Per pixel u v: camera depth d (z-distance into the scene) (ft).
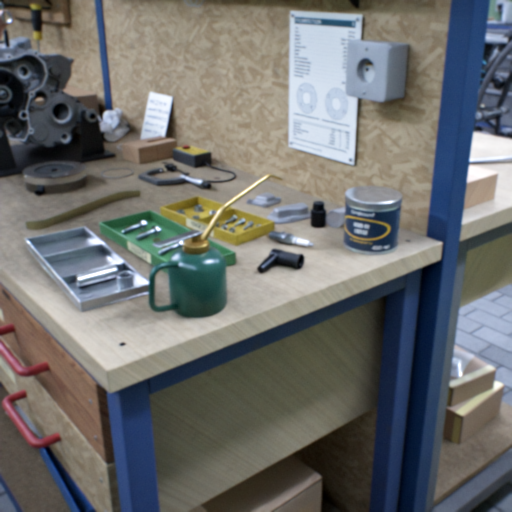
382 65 3.271
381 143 3.647
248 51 4.369
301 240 3.388
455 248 3.531
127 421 2.577
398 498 4.327
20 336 3.508
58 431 3.386
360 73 3.437
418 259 3.363
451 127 3.239
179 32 4.968
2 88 4.519
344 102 3.761
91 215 3.880
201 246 2.659
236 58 4.492
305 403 3.607
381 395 3.867
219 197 4.175
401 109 3.474
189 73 5.004
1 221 3.796
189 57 4.948
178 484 3.178
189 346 2.567
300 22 3.878
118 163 4.948
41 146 5.351
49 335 3.079
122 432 2.592
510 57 15.839
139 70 5.609
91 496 3.203
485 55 10.916
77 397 2.959
